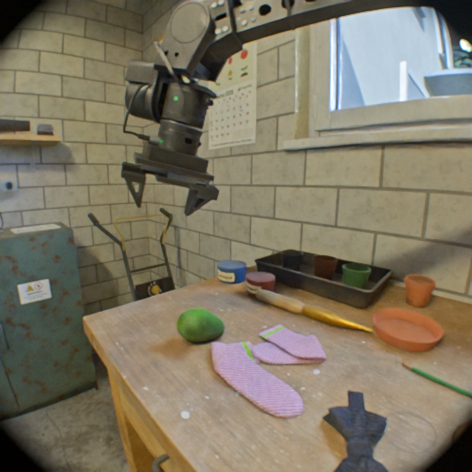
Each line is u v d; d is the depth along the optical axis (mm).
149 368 388
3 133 1188
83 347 1289
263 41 927
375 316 502
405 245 686
